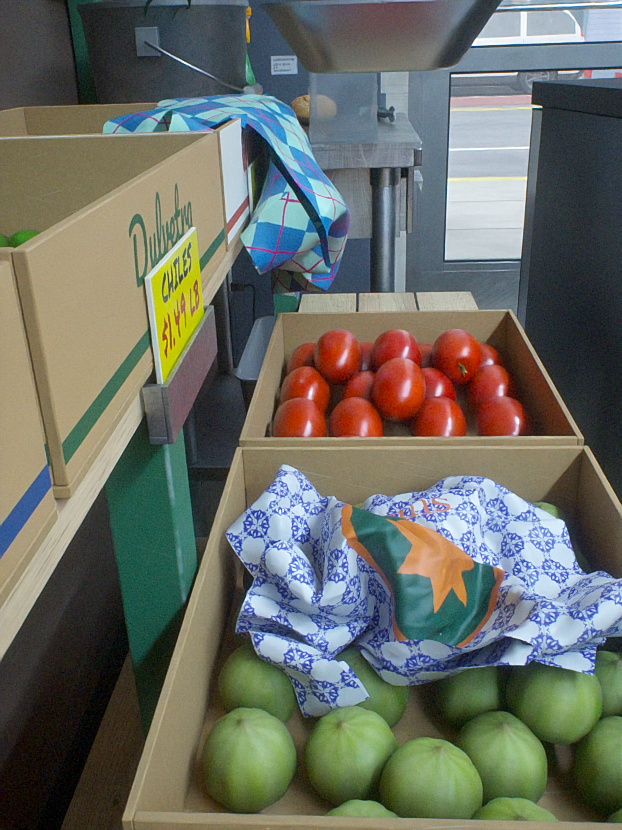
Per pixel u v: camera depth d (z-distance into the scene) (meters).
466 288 2.961
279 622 0.477
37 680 1.038
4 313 0.223
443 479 0.611
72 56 1.178
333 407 0.910
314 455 0.644
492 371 0.853
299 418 0.769
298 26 0.901
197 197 0.484
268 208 0.635
